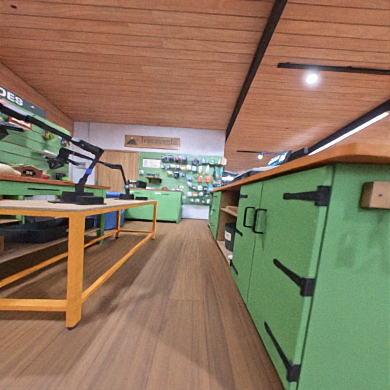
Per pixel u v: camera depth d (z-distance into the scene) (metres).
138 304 0.541
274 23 1.048
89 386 0.307
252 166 4.137
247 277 0.489
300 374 0.257
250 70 1.450
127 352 0.376
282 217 0.330
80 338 0.405
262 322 0.370
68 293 0.417
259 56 1.262
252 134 2.614
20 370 0.327
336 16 1.084
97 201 0.551
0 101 0.421
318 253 0.242
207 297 0.600
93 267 0.785
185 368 0.349
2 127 0.473
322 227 0.238
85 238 1.253
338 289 0.245
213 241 1.374
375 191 0.218
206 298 0.594
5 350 0.365
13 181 0.566
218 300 0.586
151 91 1.826
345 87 1.634
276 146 2.980
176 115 2.232
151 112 2.197
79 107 2.174
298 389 0.259
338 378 0.258
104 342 0.398
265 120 2.235
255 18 1.118
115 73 1.617
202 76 1.597
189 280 0.714
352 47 1.266
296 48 1.295
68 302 0.419
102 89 1.838
